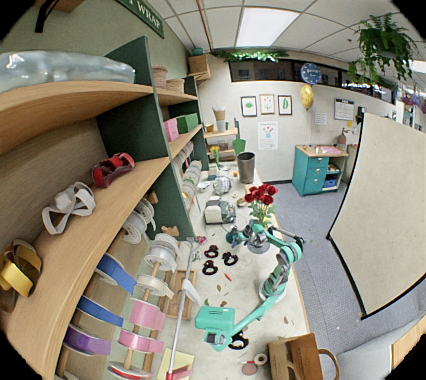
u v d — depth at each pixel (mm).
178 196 478
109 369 98
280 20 814
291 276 662
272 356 294
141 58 261
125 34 389
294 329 410
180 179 694
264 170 2946
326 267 1318
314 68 1635
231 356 362
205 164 1168
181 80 641
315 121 2293
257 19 862
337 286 1061
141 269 534
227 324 233
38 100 61
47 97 70
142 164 386
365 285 741
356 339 434
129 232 337
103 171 315
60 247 133
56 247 132
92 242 144
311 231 1854
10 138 66
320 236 1732
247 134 2592
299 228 1961
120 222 193
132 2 304
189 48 1586
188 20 852
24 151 131
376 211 792
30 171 150
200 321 245
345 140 2171
